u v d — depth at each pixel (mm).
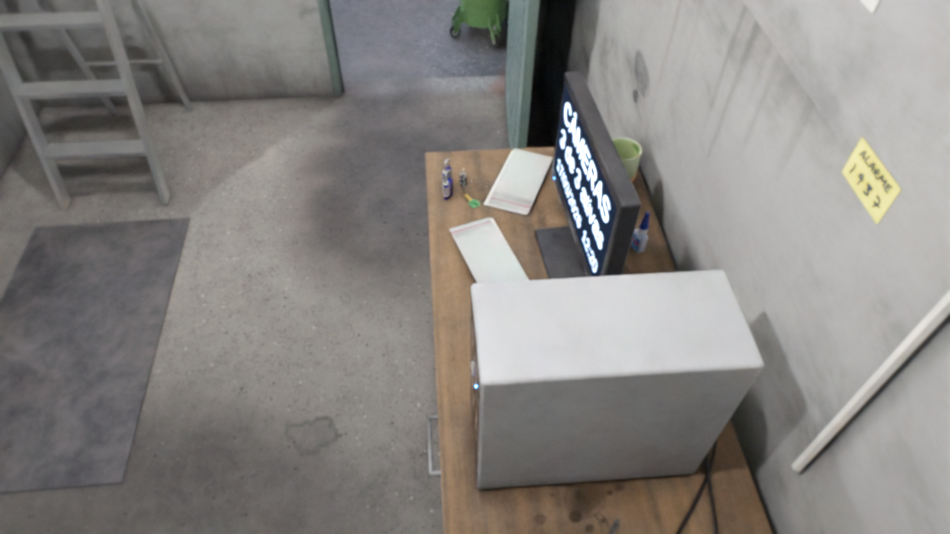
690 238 1434
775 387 1104
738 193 1199
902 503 811
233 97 3140
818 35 931
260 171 2820
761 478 1171
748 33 1130
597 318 916
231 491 1913
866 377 867
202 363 2195
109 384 2135
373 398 2113
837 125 899
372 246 2542
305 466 1964
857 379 886
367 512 1876
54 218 2630
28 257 2488
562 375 857
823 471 977
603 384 873
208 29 2871
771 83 1064
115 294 2376
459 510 1101
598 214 1187
